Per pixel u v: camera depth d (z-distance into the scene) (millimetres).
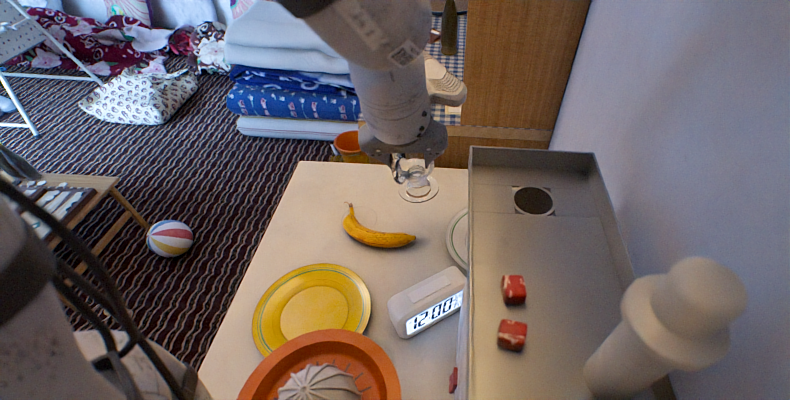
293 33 1870
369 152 482
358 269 677
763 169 271
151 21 3116
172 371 310
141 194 1948
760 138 275
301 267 655
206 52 2689
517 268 370
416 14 228
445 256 702
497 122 840
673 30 394
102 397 195
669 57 399
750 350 274
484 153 461
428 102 385
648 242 422
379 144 457
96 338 253
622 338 239
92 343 249
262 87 2112
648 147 433
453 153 913
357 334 398
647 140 436
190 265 1664
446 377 553
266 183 2031
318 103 2067
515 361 308
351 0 206
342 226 744
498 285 356
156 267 1652
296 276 645
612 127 535
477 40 705
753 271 275
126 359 254
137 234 1772
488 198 435
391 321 611
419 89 339
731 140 304
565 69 739
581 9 655
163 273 1632
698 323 187
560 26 678
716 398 305
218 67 2700
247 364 557
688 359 197
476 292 350
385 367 375
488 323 330
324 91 2036
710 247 321
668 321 199
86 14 3287
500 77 759
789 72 255
